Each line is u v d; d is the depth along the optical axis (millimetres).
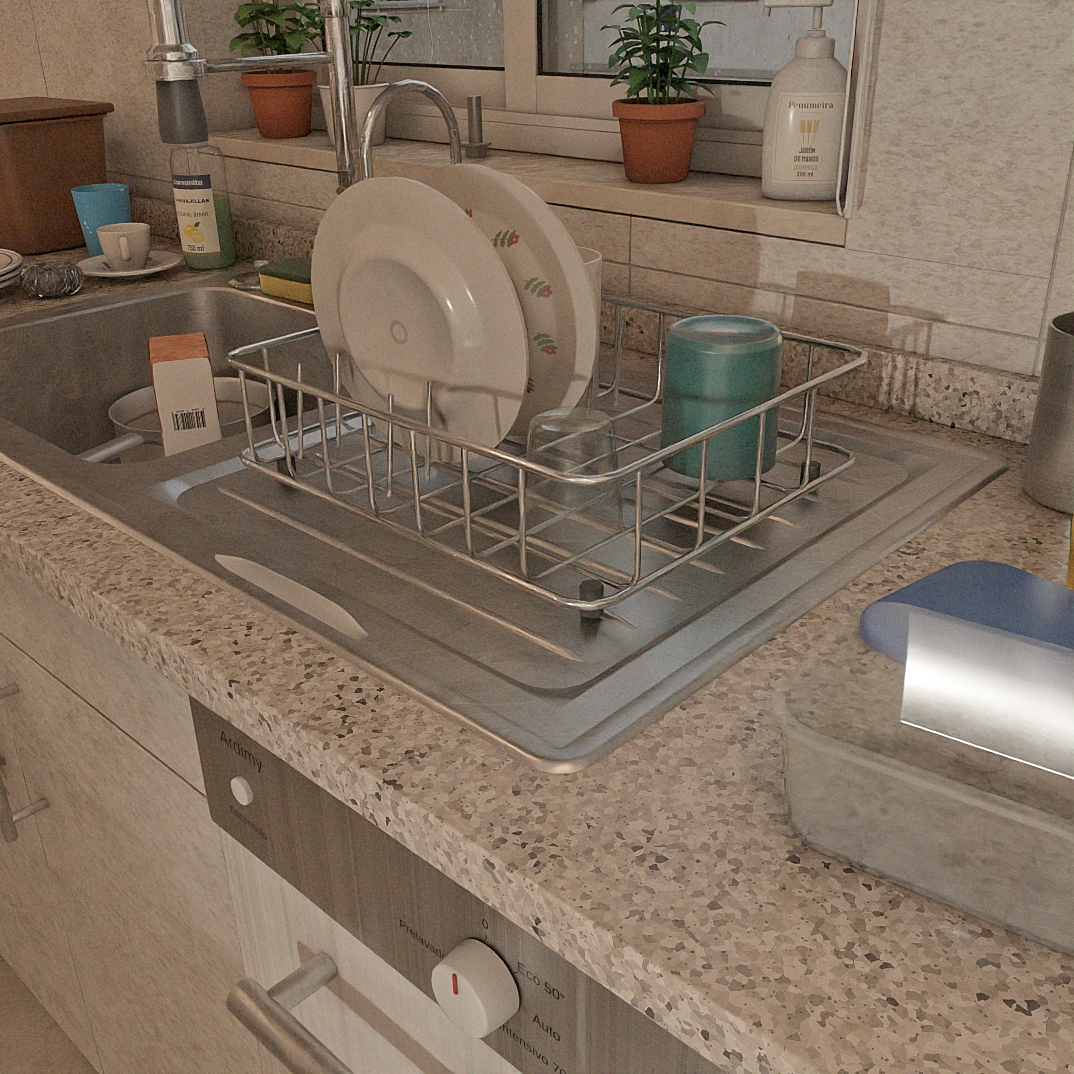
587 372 779
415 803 505
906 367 922
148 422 1366
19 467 865
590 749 532
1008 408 875
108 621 687
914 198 889
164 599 679
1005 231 849
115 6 1588
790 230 975
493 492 822
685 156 1101
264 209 1502
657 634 640
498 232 766
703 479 656
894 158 889
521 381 728
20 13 1783
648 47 1054
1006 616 621
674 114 1064
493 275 703
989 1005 401
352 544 750
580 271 746
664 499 806
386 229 738
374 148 1387
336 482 844
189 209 1435
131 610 668
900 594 645
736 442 758
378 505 806
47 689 945
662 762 529
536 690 580
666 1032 466
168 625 651
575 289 753
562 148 1281
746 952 425
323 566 722
